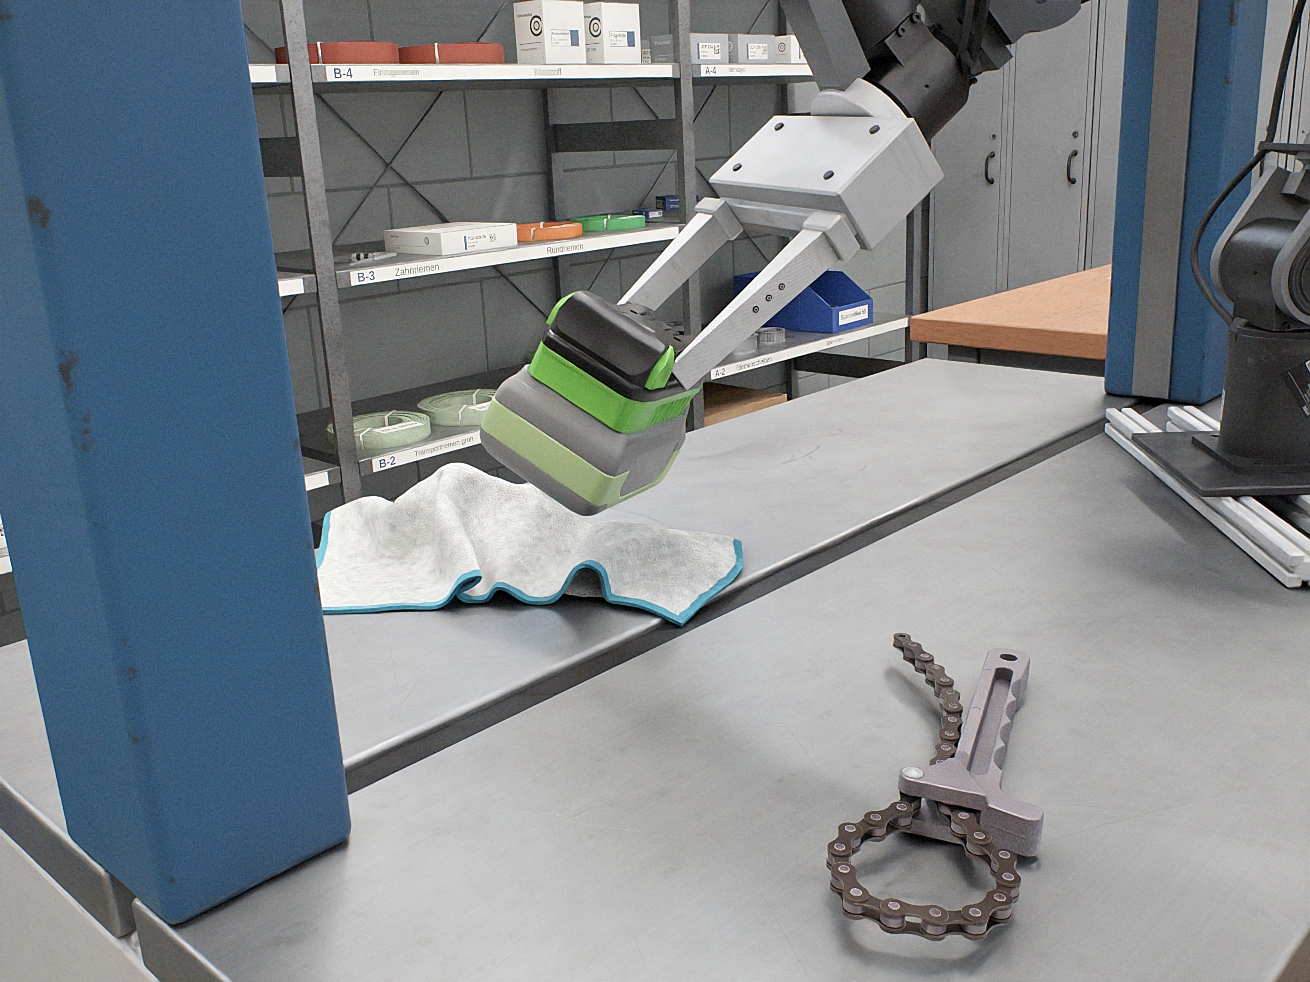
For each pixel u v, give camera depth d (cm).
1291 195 78.4
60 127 34.6
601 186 335.4
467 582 68.9
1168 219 102.6
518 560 70.1
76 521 38.0
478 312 311.9
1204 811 45.7
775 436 102.0
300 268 231.6
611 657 62.3
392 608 68.5
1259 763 48.8
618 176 339.4
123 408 37.2
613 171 337.7
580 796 48.8
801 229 68.4
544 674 60.2
